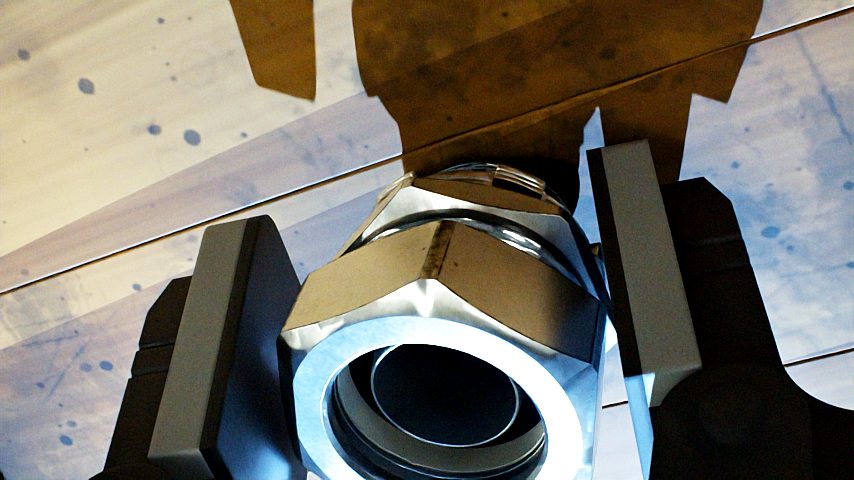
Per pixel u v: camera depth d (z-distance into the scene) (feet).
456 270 0.353
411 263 0.357
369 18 0.422
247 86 0.450
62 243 0.520
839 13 0.384
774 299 0.460
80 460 0.613
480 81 0.429
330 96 0.445
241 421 0.364
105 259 0.521
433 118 0.442
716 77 0.408
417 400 0.416
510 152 0.444
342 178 0.468
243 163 0.473
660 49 0.406
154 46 0.448
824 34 0.390
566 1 0.403
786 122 0.413
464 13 0.413
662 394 0.324
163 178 0.486
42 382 0.581
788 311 0.462
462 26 0.417
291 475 0.403
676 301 0.338
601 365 0.373
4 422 0.608
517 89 0.427
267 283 0.418
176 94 0.459
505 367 0.354
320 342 0.363
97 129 0.477
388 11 0.419
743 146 0.422
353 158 0.461
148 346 0.405
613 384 0.503
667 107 0.419
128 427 0.373
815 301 0.456
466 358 0.441
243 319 0.385
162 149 0.477
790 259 0.447
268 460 0.382
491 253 0.367
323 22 0.427
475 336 0.349
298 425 0.388
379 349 0.389
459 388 0.426
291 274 0.450
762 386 0.301
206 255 0.414
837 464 0.295
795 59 0.397
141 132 0.474
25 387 0.586
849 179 0.421
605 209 0.379
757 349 0.333
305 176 0.470
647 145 0.401
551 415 0.362
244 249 0.411
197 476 0.346
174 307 0.417
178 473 0.346
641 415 0.329
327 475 0.400
